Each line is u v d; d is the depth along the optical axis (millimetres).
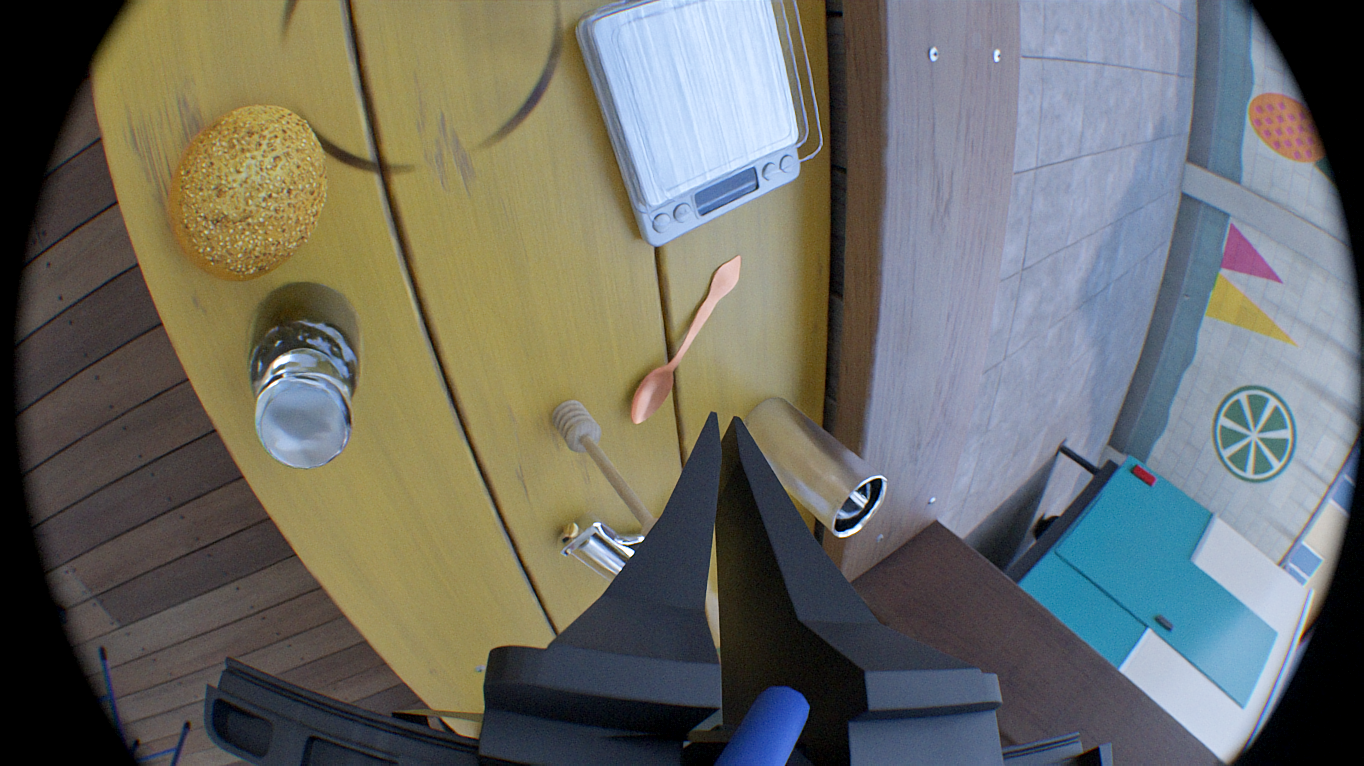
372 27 196
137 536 971
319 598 1364
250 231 181
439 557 345
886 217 339
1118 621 2749
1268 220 2994
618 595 90
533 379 325
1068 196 2490
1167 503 3301
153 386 899
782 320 405
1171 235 4021
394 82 214
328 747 68
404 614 350
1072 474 4997
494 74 237
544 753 70
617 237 312
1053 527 3487
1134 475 3584
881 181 327
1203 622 2479
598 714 70
